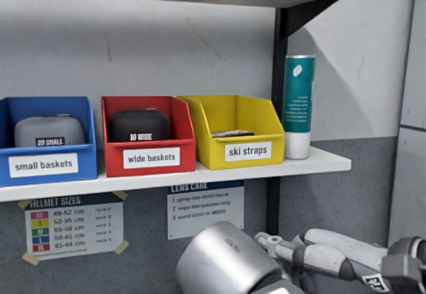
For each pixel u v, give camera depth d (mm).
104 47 858
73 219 908
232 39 949
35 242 890
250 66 977
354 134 1121
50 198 882
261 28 968
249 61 974
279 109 974
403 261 301
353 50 1065
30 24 805
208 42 931
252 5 882
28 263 894
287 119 764
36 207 876
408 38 1115
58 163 604
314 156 806
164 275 1011
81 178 620
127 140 775
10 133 774
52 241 902
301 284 490
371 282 388
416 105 1073
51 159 599
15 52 806
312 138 1078
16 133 730
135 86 895
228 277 307
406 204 1124
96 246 938
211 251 321
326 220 1147
